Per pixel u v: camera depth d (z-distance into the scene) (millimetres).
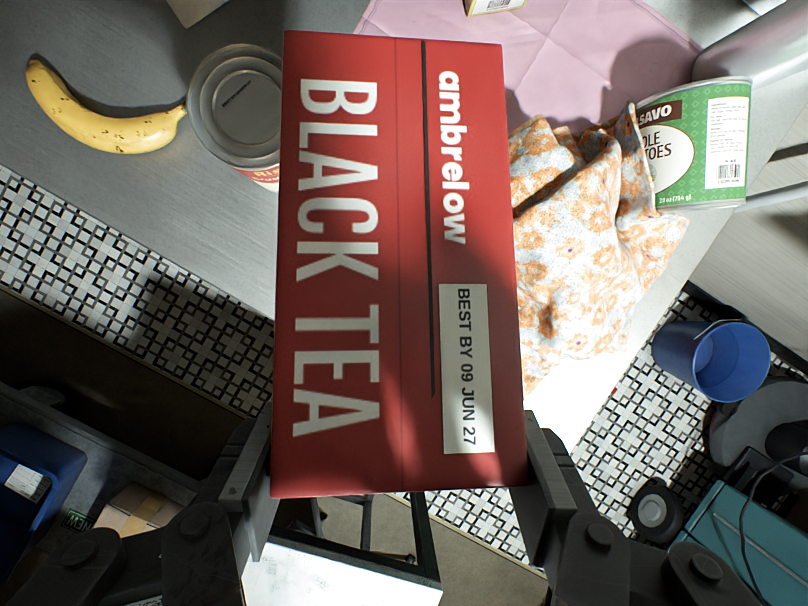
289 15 430
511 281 108
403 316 104
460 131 114
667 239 449
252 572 525
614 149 406
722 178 380
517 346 106
